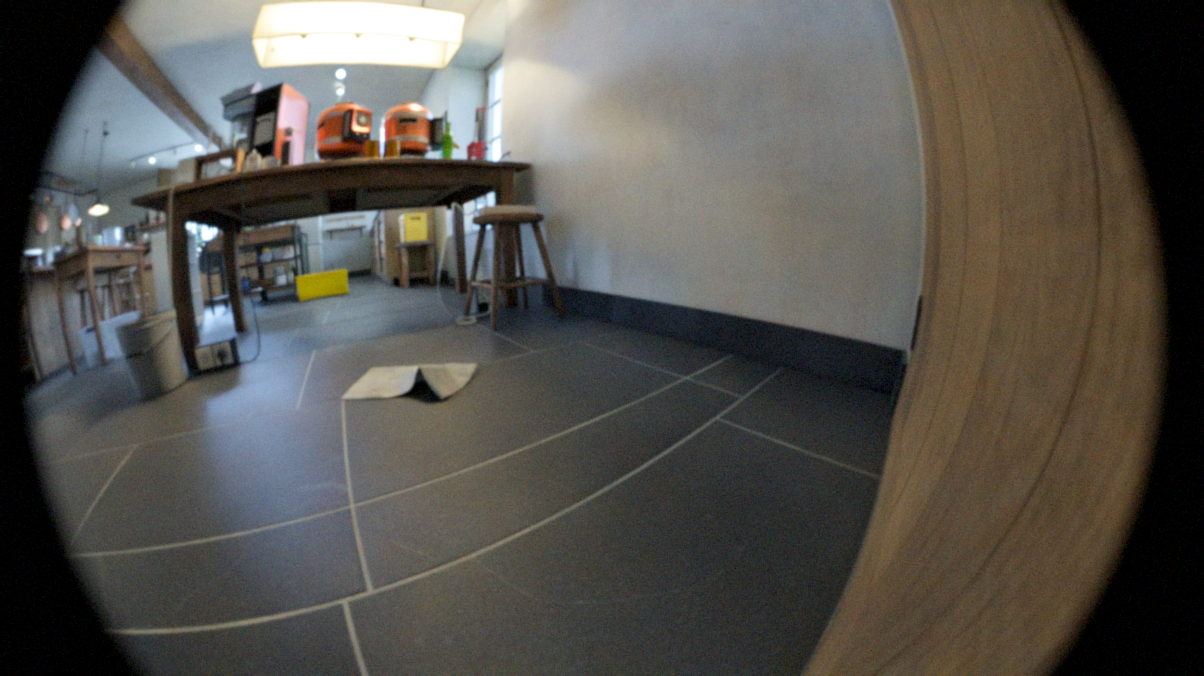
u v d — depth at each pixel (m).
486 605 0.251
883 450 0.434
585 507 0.403
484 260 2.261
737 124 0.816
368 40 1.288
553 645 0.213
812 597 0.226
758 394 0.705
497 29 2.042
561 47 1.307
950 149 0.169
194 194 0.636
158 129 1.256
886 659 0.057
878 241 0.604
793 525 0.331
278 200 1.086
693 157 0.960
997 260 0.085
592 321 1.421
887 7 0.358
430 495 0.406
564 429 0.599
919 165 0.474
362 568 0.263
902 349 0.594
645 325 1.248
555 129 1.463
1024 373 0.051
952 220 0.192
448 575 0.281
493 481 0.450
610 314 1.386
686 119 0.940
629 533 0.356
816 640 0.177
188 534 0.180
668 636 0.219
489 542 0.336
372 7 1.015
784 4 0.562
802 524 0.329
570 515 0.388
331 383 0.754
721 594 0.257
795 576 0.258
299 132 1.129
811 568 0.262
